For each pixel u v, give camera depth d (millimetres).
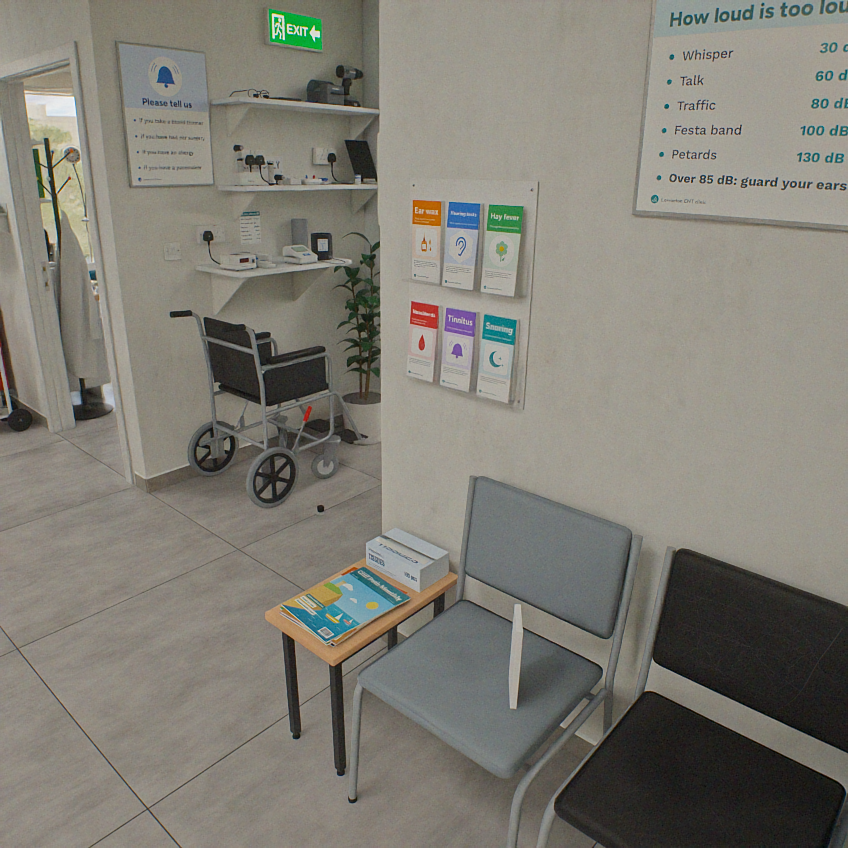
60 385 4144
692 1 1216
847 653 1248
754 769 1326
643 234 1412
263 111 3407
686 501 1501
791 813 1225
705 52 1226
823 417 1267
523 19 1460
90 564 2804
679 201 1332
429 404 1953
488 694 1530
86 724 1982
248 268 3186
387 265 1923
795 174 1182
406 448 2065
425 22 1629
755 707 1384
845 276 1182
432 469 2013
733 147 1239
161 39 2925
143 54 2872
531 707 1496
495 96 1557
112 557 2860
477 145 1624
